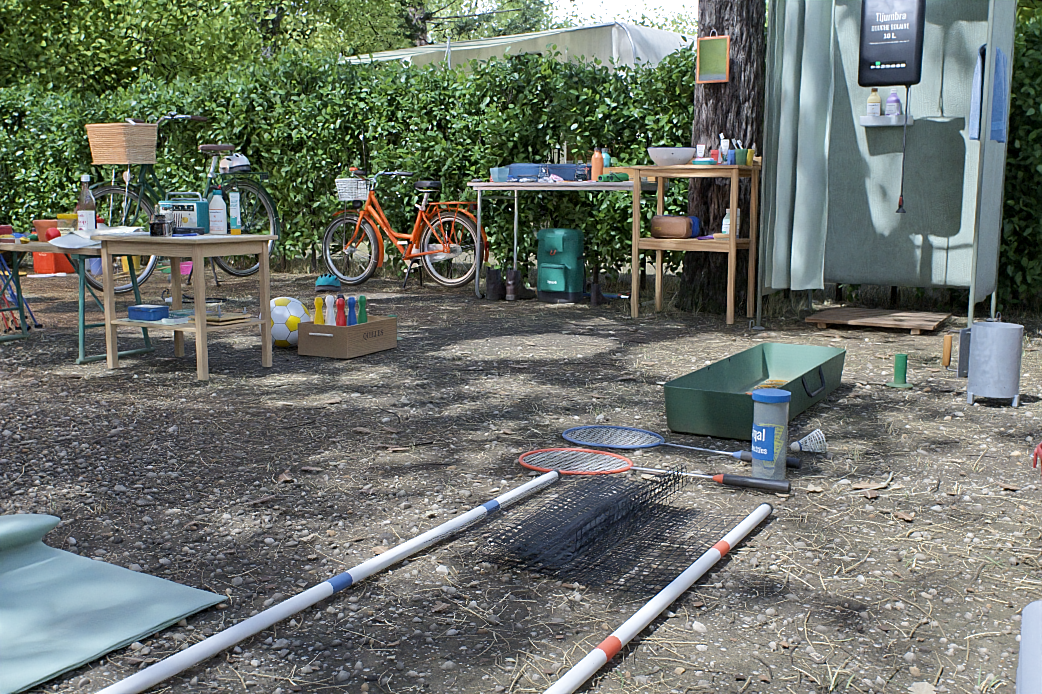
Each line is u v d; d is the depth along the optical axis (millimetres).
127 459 2600
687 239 5367
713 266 5704
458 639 1549
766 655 1506
